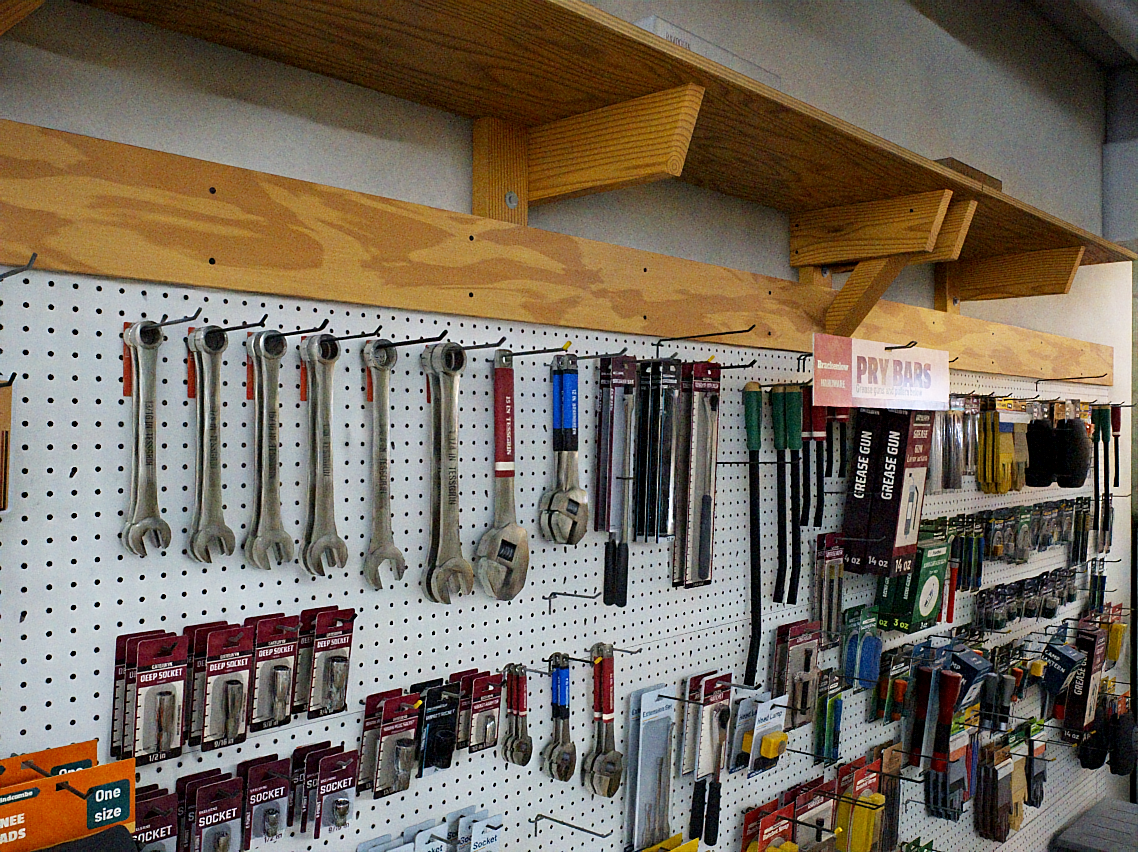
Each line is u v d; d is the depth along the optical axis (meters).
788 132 1.670
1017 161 3.326
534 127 1.640
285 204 1.290
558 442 1.640
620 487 1.732
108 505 1.150
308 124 1.394
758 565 2.046
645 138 1.481
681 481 1.892
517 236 1.586
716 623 2.012
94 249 1.118
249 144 1.330
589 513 1.739
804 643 2.142
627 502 1.718
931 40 2.845
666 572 1.895
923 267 2.811
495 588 1.524
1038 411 3.188
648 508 1.792
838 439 2.366
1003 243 2.657
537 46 1.298
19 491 1.082
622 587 1.717
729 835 2.046
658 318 1.843
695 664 1.961
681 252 2.008
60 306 1.111
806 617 2.263
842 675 2.278
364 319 1.402
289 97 1.372
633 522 1.824
